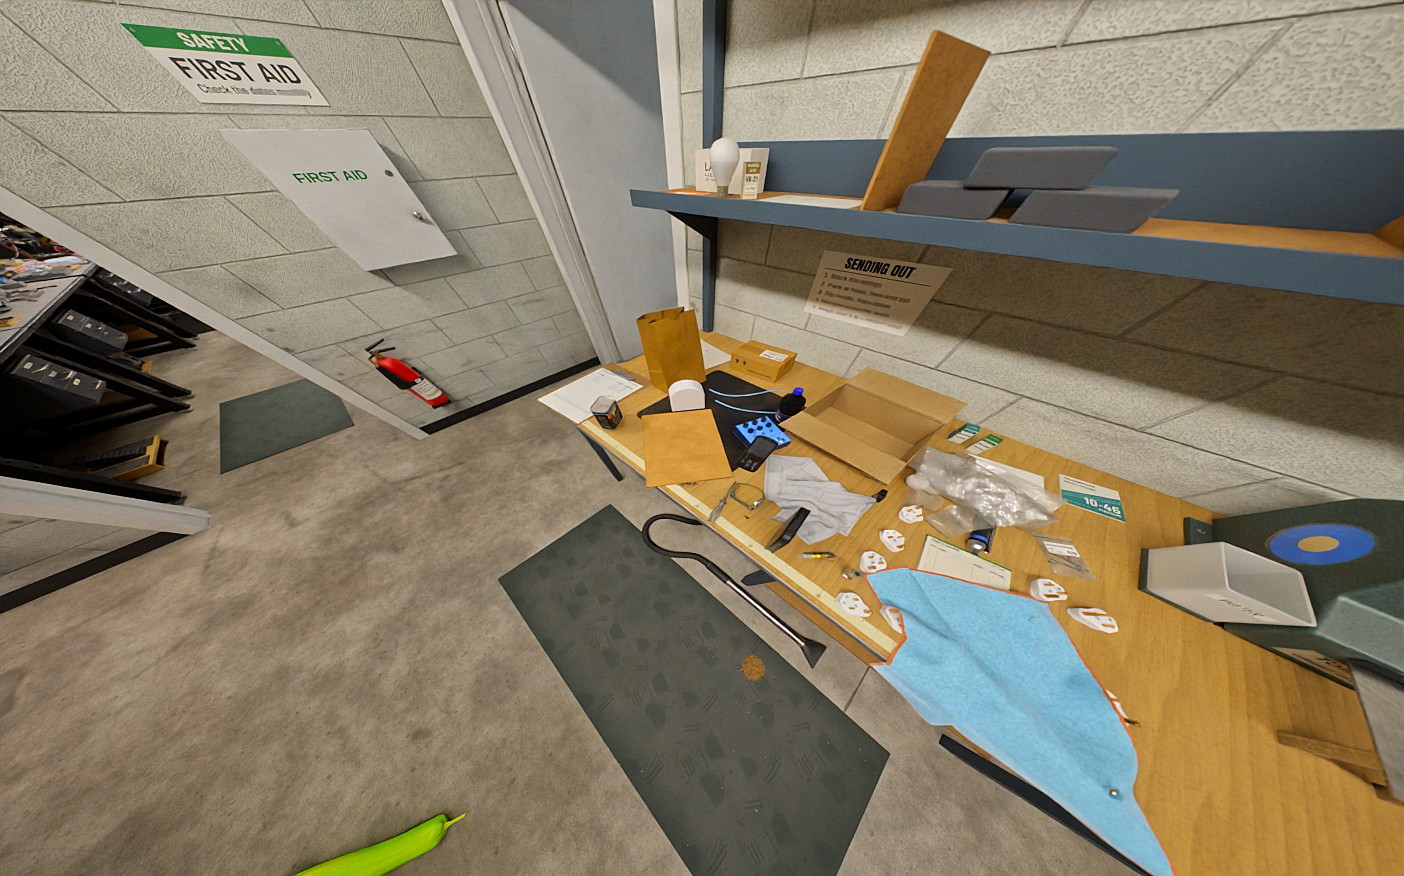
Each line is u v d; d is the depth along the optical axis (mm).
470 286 1554
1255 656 461
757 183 615
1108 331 554
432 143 1163
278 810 848
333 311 1287
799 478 715
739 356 987
